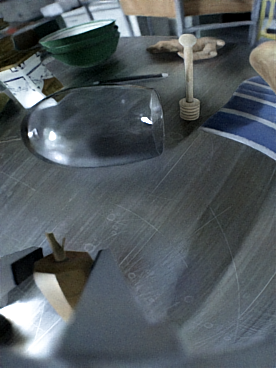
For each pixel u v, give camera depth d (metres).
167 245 0.141
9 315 0.128
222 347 0.090
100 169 0.186
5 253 0.162
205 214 0.147
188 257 0.133
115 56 0.314
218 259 0.128
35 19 1.516
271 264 0.117
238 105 0.191
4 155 0.229
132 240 0.148
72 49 0.240
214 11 0.502
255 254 0.124
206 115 0.194
